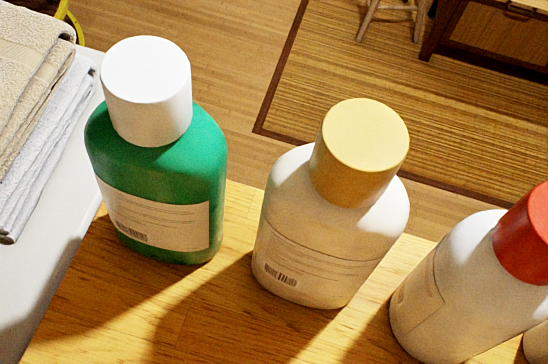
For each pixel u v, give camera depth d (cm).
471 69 246.8
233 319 42.3
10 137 52.3
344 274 35.7
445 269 33.0
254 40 241.2
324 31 248.4
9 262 55.7
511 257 28.9
